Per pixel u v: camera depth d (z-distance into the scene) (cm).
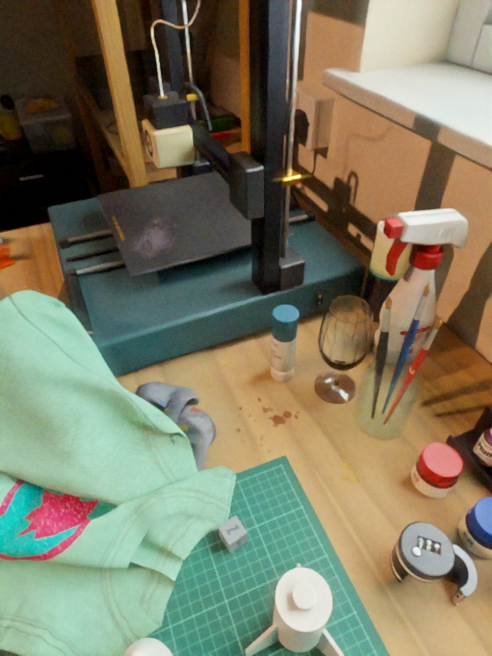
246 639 36.6
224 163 50.7
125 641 36.4
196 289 59.0
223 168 51.0
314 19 73.2
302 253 64.8
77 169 178.2
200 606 38.4
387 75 65.7
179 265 63.0
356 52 66.3
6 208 176.6
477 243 56.1
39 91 198.1
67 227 71.0
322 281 60.6
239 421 52.6
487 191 52.6
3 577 39.9
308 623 30.2
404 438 50.6
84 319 53.0
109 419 45.9
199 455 47.5
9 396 43.9
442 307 65.2
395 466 48.1
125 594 38.9
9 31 181.0
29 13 180.0
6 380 43.5
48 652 34.6
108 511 44.4
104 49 76.3
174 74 67.7
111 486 43.1
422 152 60.1
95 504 45.0
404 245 47.1
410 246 55.7
